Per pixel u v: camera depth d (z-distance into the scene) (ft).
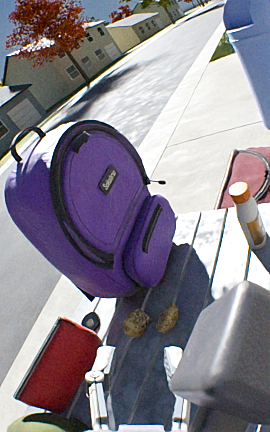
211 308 0.179
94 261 1.325
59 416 1.275
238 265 1.539
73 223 1.264
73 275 1.496
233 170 4.188
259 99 5.541
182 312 1.523
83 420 1.273
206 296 1.519
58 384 1.357
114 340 1.633
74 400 1.416
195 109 9.635
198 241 1.877
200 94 10.629
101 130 1.568
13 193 1.266
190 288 1.622
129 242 1.612
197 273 1.677
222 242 1.743
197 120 8.776
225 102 8.648
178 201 6.064
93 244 1.351
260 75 4.943
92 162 1.429
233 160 4.380
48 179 1.204
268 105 5.412
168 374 0.502
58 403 1.338
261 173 3.746
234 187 1.375
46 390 1.306
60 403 1.347
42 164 1.246
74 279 1.550
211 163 6.420
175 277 1.756
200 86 11.477
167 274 1.816
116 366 1.471
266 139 5.835
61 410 1.354
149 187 7.255
